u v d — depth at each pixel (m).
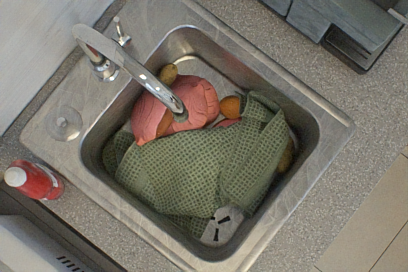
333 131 1.292
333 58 1.308
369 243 2.175
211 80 1.476
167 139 1.375
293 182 1.282
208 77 1.477
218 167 1.369
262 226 1.274
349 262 2.169
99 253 1.468
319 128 1.296
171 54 1.425
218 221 1.440
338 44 1.264
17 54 1.098
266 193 1.391
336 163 1.288
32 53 1.149
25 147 1.288
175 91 1.397
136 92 1.392
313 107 1.296
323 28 1.193
